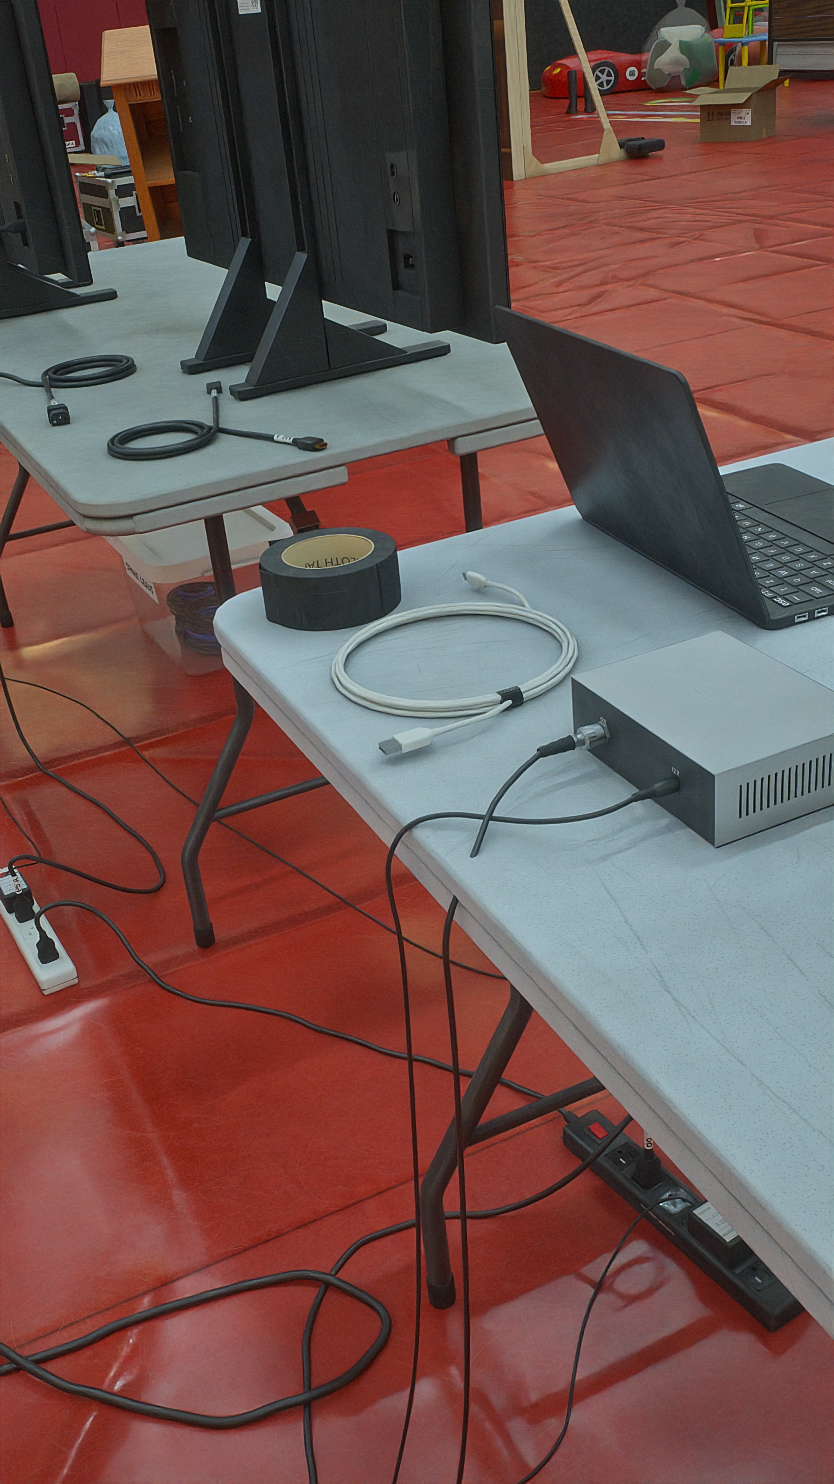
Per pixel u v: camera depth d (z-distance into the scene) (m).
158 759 2.568
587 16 15.564
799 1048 0.669
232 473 1.577
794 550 1.185
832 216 6.782
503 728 0.981
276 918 2.088
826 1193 0.590
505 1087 1.724
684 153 9.431
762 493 1.315
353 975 1.949
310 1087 1.759
